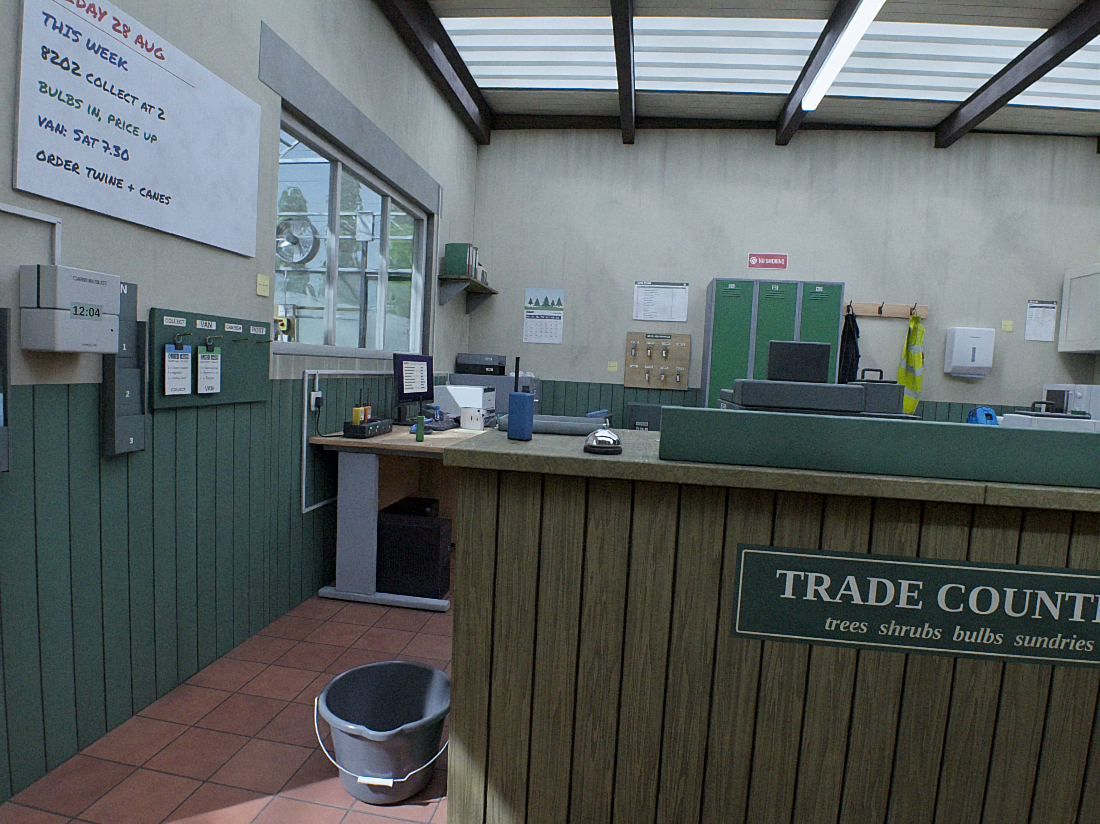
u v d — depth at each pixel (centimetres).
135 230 168.9
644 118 481.5
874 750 122.9
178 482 192.0
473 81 440.6
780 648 124.7
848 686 123.0
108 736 166.0
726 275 474.6
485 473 132.0
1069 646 115.9
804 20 333.6
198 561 203.0
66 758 154.3
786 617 124.1
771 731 125.9
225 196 203.0
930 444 118.1
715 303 433.5
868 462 120.1
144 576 179.7
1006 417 144.7
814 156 459.4
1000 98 359.9
